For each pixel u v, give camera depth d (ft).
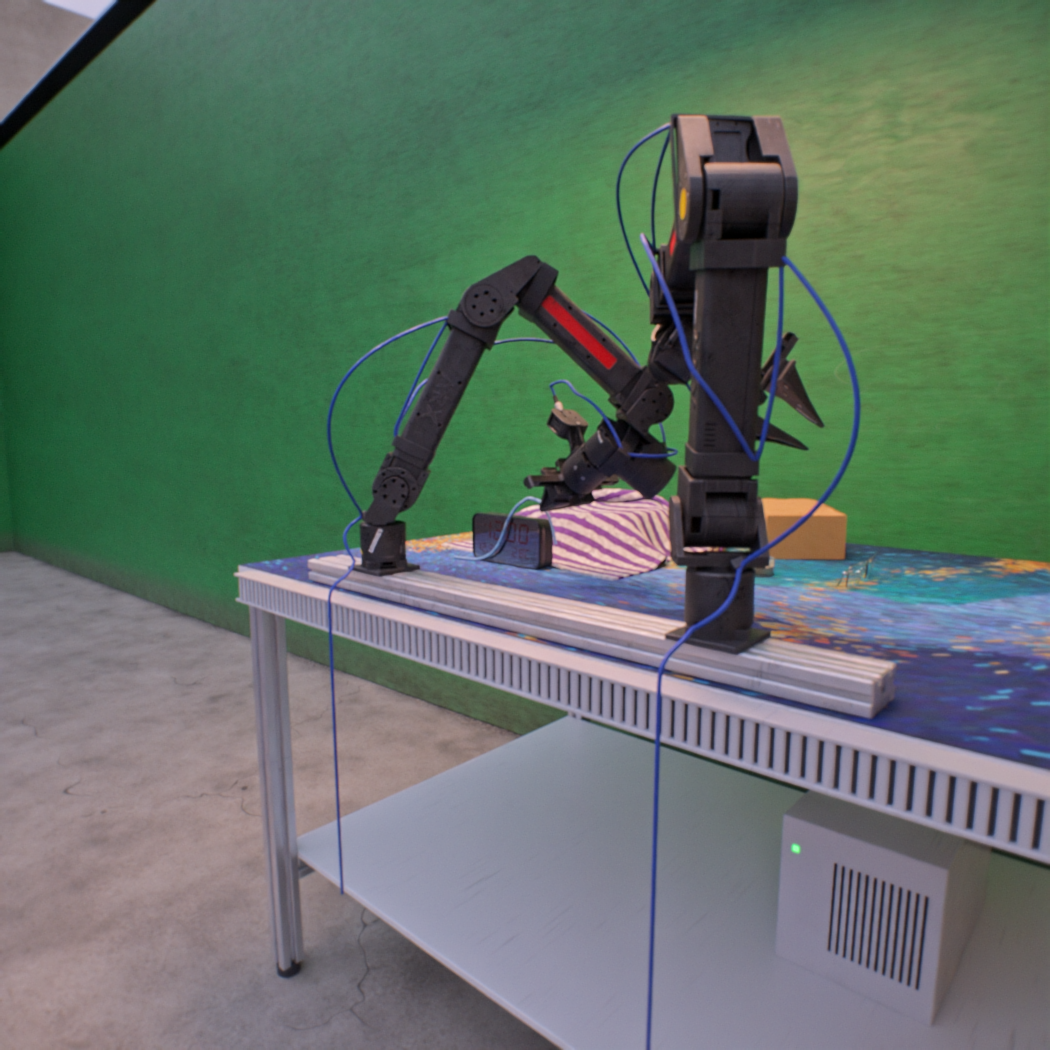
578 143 6.406
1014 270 4.410
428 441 3.096
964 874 3.011
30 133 15.744
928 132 4.636
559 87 6.479
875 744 1.655
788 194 1.813
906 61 4.671
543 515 4.220
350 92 8.375
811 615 2.794
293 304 9.504
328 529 9.444
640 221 6.083
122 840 5.518
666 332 2.761
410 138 7.790
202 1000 3.931
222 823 5.796
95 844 5.453
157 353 12.306
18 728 7.604
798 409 2.738
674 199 2.022
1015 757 1.550
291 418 9.772
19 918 4.567
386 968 4.208
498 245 7.122
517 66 6.762
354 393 8.825
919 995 2.829
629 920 3.511
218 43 10.197
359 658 9.267
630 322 6.241
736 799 4.684
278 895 4.028
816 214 5.154
